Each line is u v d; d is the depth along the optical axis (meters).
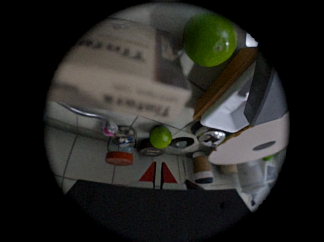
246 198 0.542
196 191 0.072
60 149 0.217
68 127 0.232
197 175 0.349
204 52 0.080
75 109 0.168
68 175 0.203
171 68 0.052
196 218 0.053
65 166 0.207
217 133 0.218
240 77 0.113
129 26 0.076
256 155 0.385
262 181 0.423
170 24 0.099
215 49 0.076
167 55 0.061
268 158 0.424
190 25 0.076
